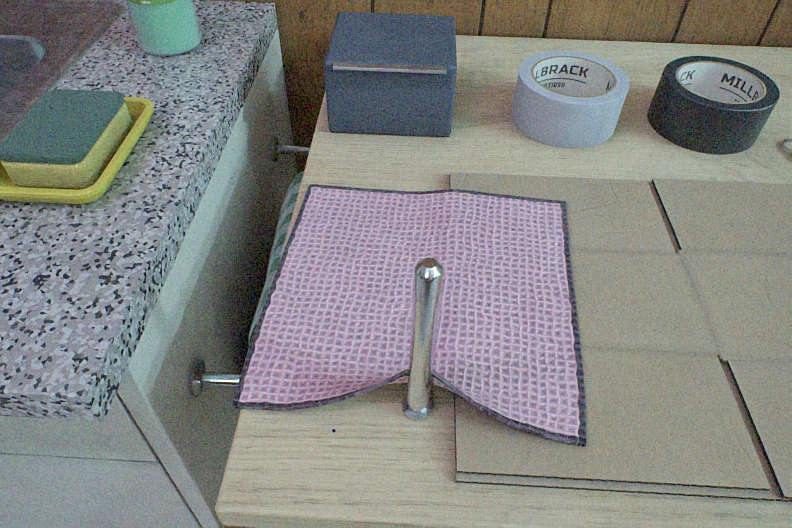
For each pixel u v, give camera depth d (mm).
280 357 380
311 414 354
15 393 329
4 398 333
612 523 312
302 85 787
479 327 390
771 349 384
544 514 314
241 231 613
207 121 523
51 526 613
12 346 350
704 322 399
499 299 408
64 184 442
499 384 359
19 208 437
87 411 339
